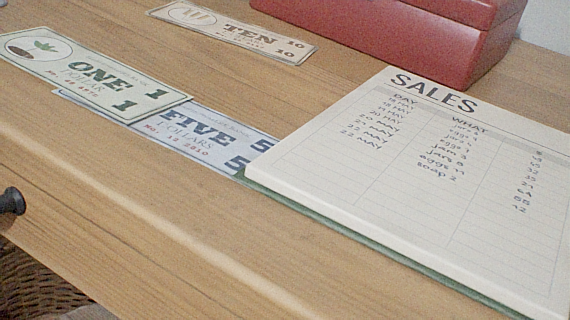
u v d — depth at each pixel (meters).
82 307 0.615
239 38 0.556
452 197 0.364
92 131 0.366
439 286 0.308
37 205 0.402
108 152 0.350
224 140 0.389
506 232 0.343
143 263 0.363
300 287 0.285
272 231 0.318
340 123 0.420
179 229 0.304
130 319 0.389
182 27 0.556
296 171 0.352
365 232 0.324
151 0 0.604
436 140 0.430
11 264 1.233
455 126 0.459
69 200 0.338
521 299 0.295
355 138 0.405
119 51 0.478
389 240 0.319
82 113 0.382
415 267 0.313
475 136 0.451
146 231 0.312
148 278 0.365
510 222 0.354
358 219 0.324
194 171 0.352
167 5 0.595
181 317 0.361
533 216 0.366
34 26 0.485
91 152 0.346
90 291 0.403
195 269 0.302
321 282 0.292
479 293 0.305
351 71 0.550
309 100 0.474
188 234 0.302
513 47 0.741
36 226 0.411
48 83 0.407
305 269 0.297
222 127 0.403
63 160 0.335
